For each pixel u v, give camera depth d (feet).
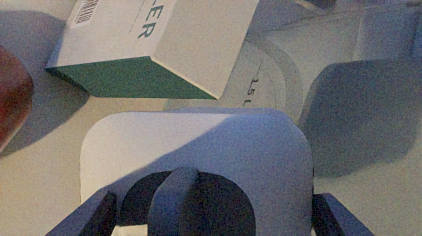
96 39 0.961
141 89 0.962
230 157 0.402
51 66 1.095
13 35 1.091
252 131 0.408
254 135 0.406
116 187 0.413
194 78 0.806
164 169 0.404
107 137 0.424
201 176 0.400
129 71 0.877
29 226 1.122
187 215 0.352
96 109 1.199
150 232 0.328
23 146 1.111
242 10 0.851
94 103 1.196
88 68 0.963
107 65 0.893
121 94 1.064
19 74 0.982
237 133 0.408
